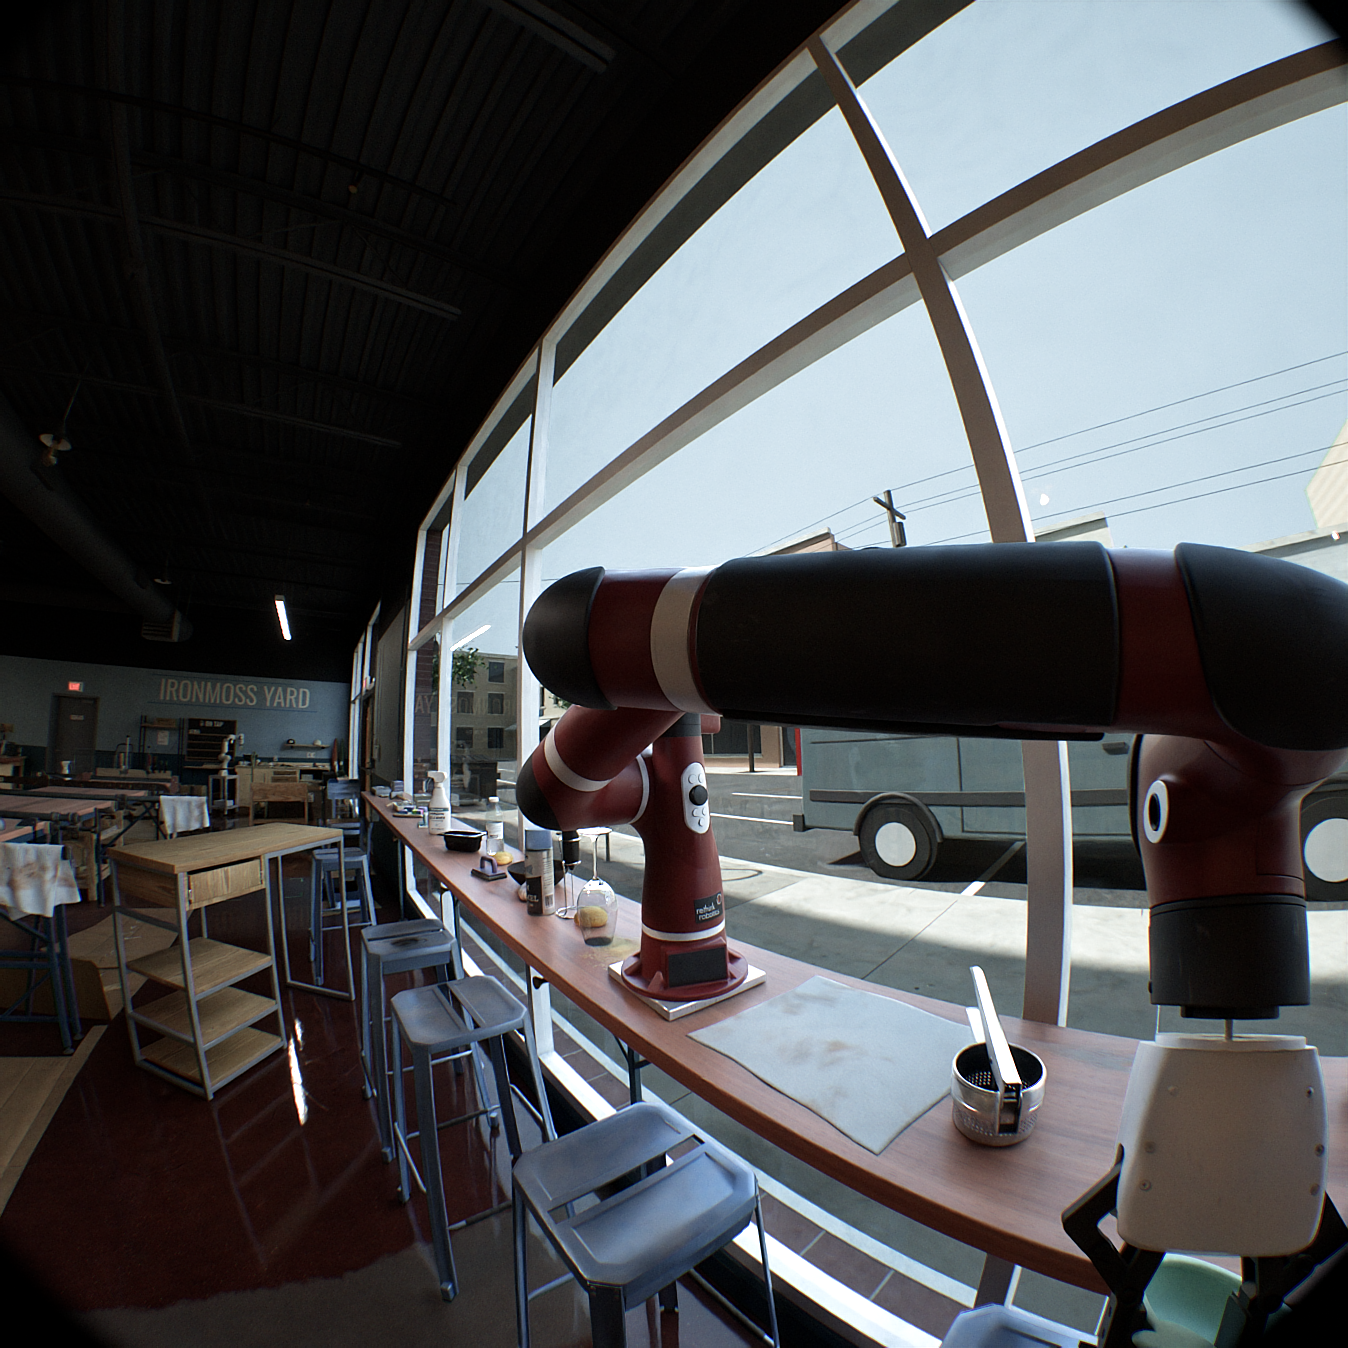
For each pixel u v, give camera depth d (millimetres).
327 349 2838
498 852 1521
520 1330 487
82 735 6335
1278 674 106
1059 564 159
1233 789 147
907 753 4336
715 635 237
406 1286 679
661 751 763
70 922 2096
